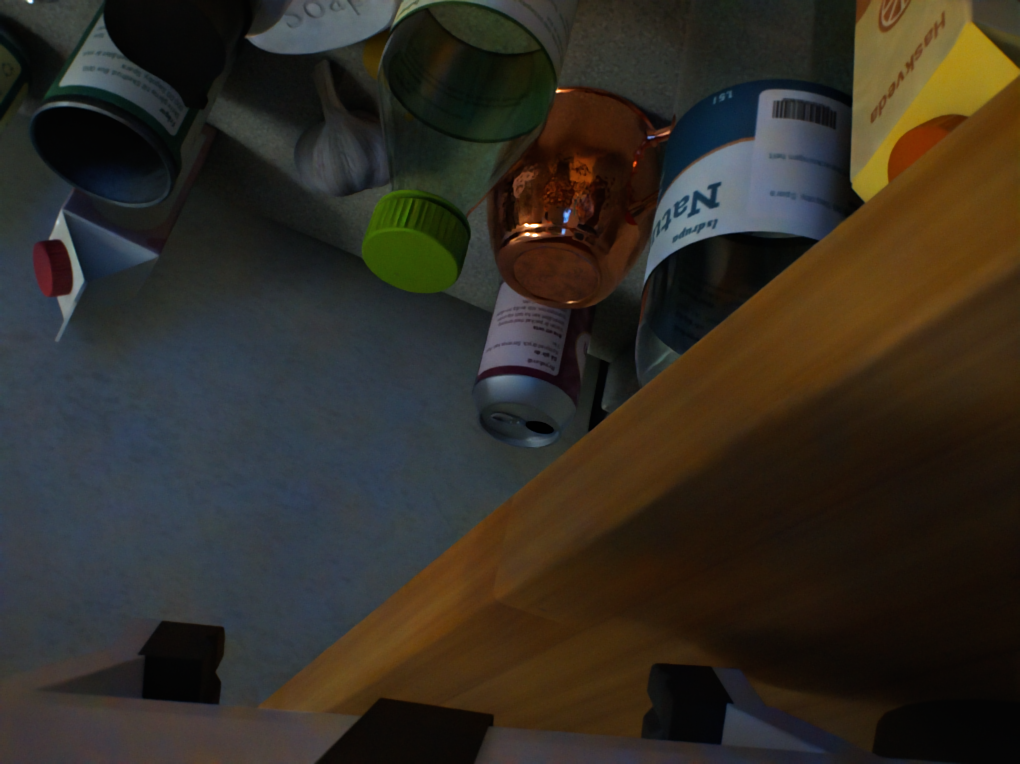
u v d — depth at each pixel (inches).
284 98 24.50
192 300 27.39
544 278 21.93
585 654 7.86
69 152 21.64
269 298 28.32
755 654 7.17
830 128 15.24
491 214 22.01
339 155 23.03
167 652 6.16
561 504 6.70
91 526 23.98
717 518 5.59
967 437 4.50
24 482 23.80
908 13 12.83
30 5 23.61
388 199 13.87
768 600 6.36
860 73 14.00
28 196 26.79
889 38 13.25
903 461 4.76
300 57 23.34
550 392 25.23
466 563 8.15
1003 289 3.70
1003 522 5.04
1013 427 4.38
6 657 22.16
